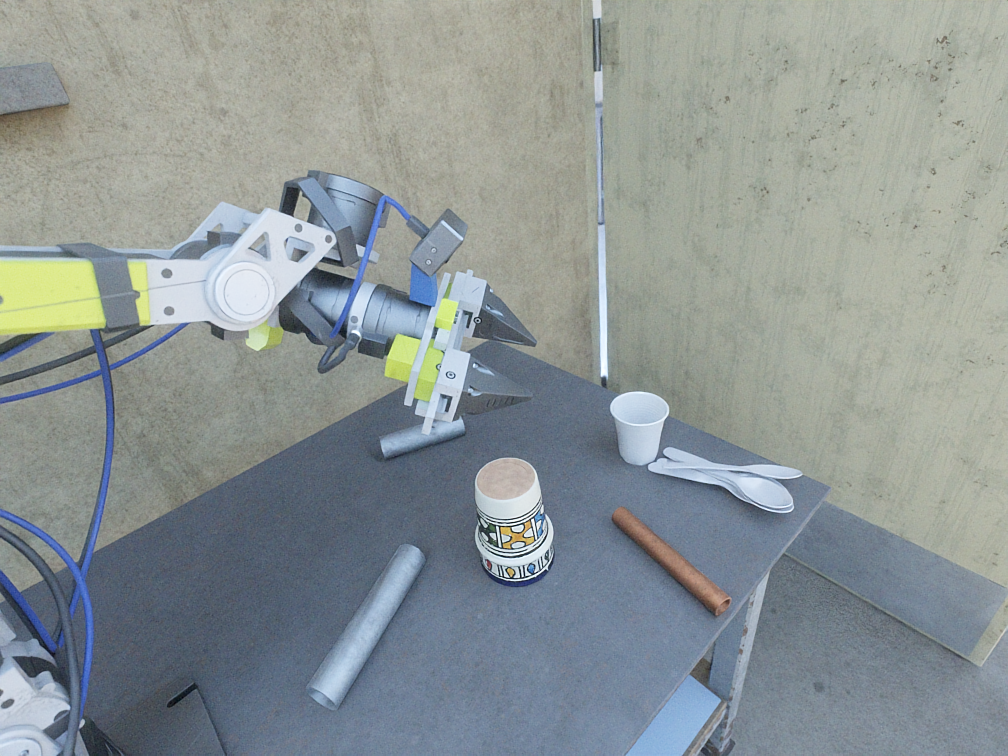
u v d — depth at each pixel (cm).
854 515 102.6
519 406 81.2
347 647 47.9
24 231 58.3
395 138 82.8
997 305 72.2
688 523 58.3
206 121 65.9
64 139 58.0
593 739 41.9
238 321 36.3
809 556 115.4
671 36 91.3
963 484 85.1
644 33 94.8
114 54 58.3
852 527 104.0
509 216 103.5
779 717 94.6
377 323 42.9
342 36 72.9
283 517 67.9
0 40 52.5
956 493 86.5
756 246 95.3
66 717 35.0
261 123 70.0
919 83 68.8
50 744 34.2
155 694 50.2
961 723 90.1
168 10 60.0
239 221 41.5
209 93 65.1
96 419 68.9
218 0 62.7
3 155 55.3
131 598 60.3
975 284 73.1
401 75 80.1
